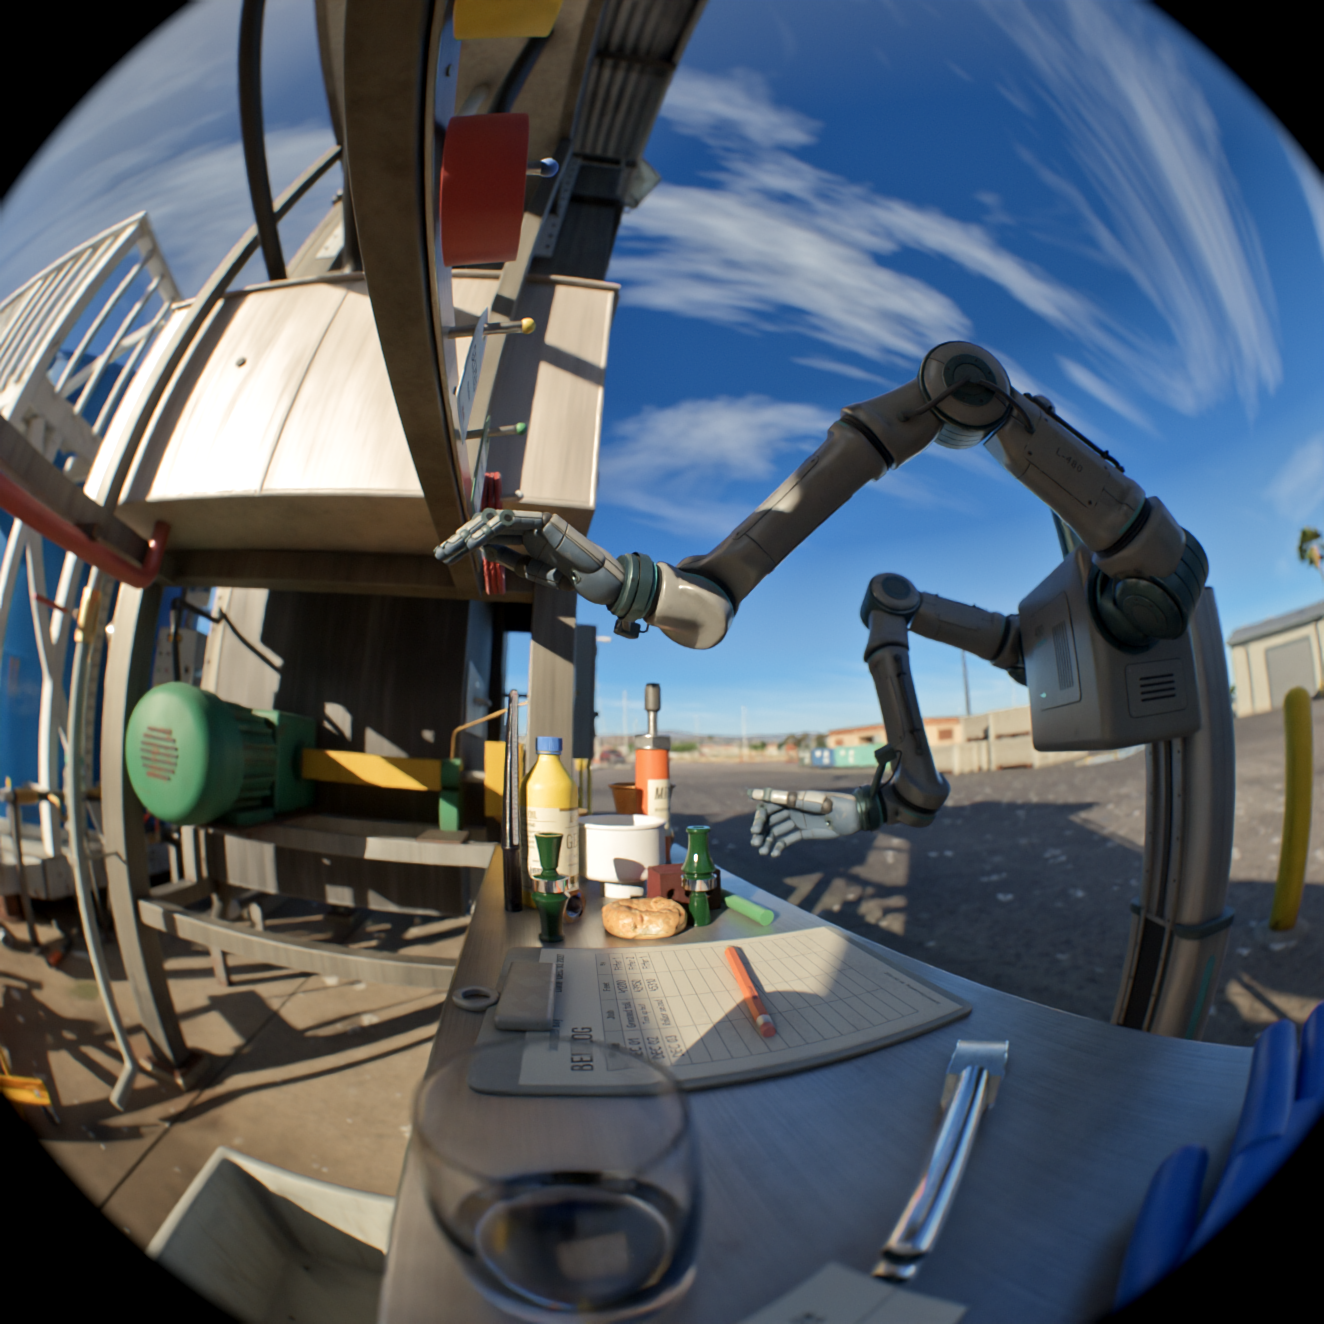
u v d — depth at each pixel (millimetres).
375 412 794
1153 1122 60
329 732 1274
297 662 1281
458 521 687
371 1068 966
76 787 495
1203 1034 505
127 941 550
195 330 642
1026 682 715
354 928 2104
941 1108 144
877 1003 265
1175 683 370
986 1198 73
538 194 946
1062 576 496
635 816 683
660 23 880
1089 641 438
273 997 1160
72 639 1189
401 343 339
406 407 425
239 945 707
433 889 1268
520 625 2932
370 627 1377
